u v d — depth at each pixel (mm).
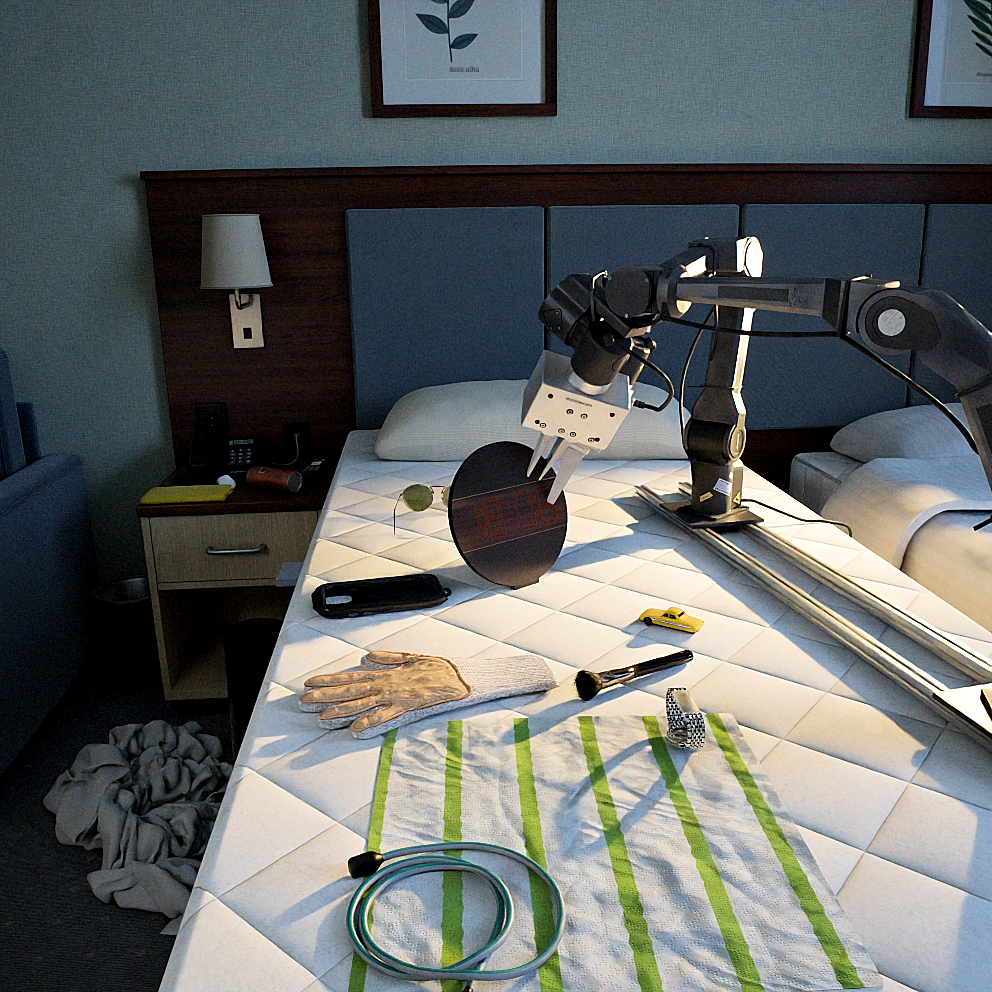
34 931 1481
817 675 961
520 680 937
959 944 586
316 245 2240
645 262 2294
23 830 1747
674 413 1915
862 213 2303
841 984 557
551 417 1056
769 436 2474
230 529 2029
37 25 2074
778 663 991
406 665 960
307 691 917
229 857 689
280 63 2142
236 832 719
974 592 1498
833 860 672
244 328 2265
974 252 2354
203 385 2312
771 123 2271
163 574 2045
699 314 2342
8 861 1656
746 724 867
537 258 2269
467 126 2216
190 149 2178
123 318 2275
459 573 1281
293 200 2207
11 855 1672
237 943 602
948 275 2366
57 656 2122
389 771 800
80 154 2160
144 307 2271
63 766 1967
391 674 938
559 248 2267
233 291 2254
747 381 2401
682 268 929
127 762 1783
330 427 2369
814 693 923
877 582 1217
